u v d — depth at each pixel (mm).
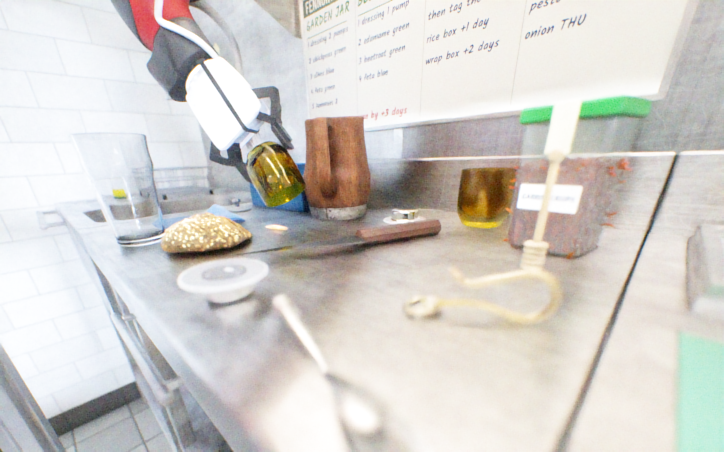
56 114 1006
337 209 553
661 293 244
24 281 1057
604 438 126
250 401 153
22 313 1075
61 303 1143
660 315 213
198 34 454
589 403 143
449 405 145
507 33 453
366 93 655
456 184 571
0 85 910
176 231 392
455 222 513
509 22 447
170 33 438
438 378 163
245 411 147
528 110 313
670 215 388
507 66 466
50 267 1095
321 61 714
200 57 461
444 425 135
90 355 1252
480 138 534
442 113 556
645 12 356
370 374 168
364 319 224
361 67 644
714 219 364
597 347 184
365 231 396
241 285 241
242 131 482
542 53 432
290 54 791
